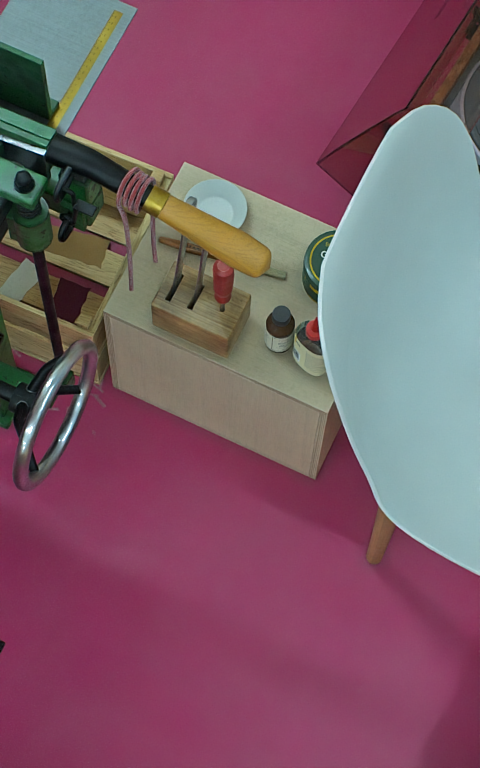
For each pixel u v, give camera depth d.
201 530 2.677
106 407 2.748
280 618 2.629
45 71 2.162
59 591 2.637
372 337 2.156
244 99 2.960
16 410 1.999
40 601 2.630
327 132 2.940
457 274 2.293
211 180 2.539
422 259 2.221
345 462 2.723
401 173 2.012
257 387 2.469
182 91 2.963
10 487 2.696
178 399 2.671
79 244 2.843
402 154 1.997
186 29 3.009
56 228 2.853
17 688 2.581
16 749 2.548
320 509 2.694
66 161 1.935
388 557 2.668
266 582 2.649
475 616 2.637
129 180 1.935
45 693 2.579
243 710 2.576
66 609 2.627
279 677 2.596
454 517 2.204
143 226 2.651
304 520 2.687
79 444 2.724
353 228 1.942
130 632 2.616
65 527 2.674
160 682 2.589
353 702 2.585
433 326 2.287
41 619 2.620
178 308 2.408
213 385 2.545
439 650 2.616
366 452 2.141
